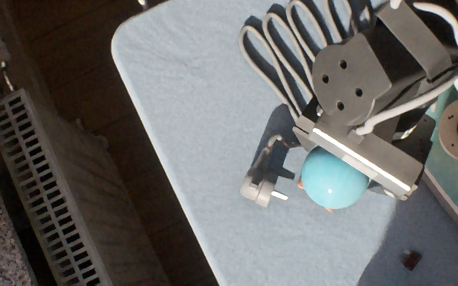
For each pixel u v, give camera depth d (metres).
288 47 0.763
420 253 0.726
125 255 1.051
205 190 0.739
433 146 0.682
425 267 0.723
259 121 0.750
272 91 0.755
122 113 1.653
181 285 1.587
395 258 0.725
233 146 0.746
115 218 1.129
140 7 1.695
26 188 0.870
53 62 1.676
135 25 0.770
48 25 1.691
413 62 0.460
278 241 0.730
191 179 0.741
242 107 0.753
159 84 0.758
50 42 1.684
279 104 0.753
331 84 0.485
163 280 1.381
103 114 1.653
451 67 0.480
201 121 0.751
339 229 0.731
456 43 0.492
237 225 0.733
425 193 0.736
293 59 0.761
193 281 1.588
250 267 0.726
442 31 0.490
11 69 1.393
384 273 0.723
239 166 0.743
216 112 0.753
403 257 0.725
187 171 0.743
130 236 1.198
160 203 1.618
